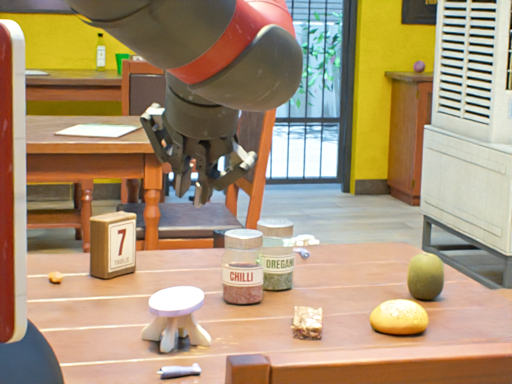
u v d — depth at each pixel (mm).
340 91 6735
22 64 537
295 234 5606
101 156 3273
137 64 5044
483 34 4276
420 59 6738
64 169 3255
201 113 1051
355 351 952
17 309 555
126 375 1253
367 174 6778
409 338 1420
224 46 806
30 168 3233
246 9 815
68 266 1744
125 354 1326
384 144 6772
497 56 4153
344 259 1842
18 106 539
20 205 547
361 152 6743
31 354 678
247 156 1114
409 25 6683
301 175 7493
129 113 5118
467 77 4460
